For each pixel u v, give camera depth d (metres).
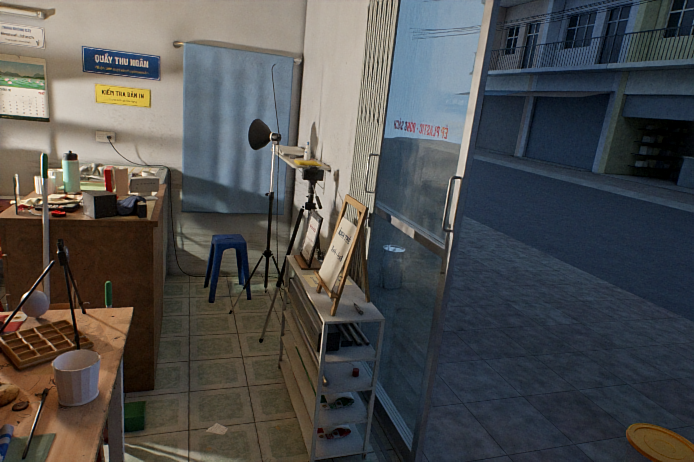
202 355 2.783
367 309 1.988
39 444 0.873
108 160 3.514
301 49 3.712
